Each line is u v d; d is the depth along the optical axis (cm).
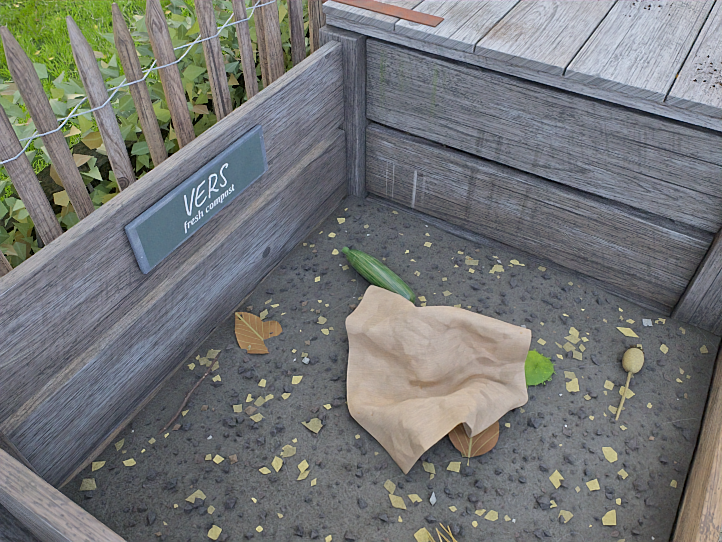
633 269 101.3
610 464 79.8
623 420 84.4
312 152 107.4
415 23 93.6
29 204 81.9
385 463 78.6
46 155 132.6
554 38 89.9
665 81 81.3
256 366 91.0
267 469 78.5
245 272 100.7
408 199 118.7
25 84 75.1
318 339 93.5
